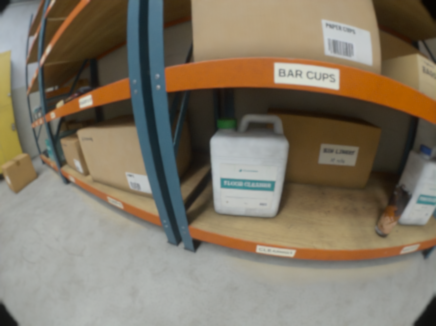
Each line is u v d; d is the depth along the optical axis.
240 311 0.287
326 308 0.233
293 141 0.526
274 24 0.209
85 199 0.717
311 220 0.402
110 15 0.412
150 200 0.535
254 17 0.213
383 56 0.280
